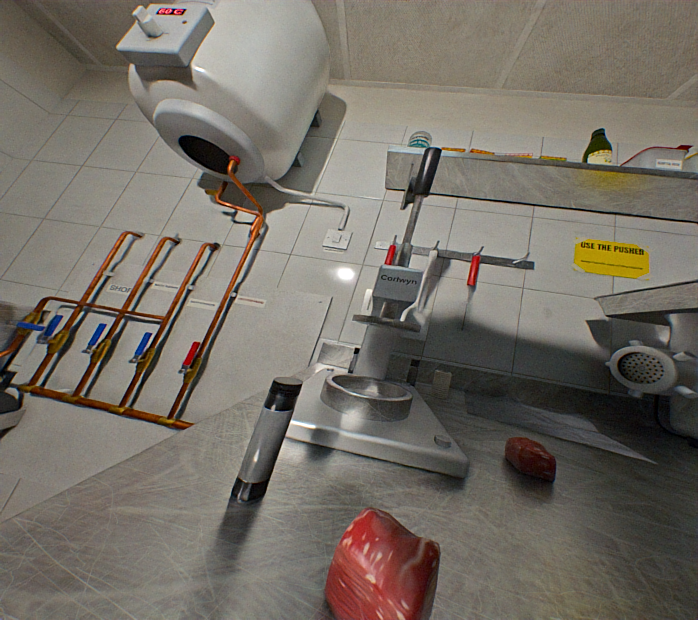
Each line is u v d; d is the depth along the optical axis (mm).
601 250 702
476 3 674
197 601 84
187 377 621
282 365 658
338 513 135
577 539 148
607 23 668
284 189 755
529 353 640
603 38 700
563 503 185
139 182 885
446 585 105
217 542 106
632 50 714
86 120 994
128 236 823
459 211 770
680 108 833
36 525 100
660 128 816
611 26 673
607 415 574
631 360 419
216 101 499
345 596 86
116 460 618
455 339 662
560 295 677
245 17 499
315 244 769
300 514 130
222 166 801
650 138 807
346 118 916
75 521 105
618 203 688
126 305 696
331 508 138
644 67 748
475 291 695
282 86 561
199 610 82
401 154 647
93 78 1075
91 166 922
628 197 658
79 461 623
